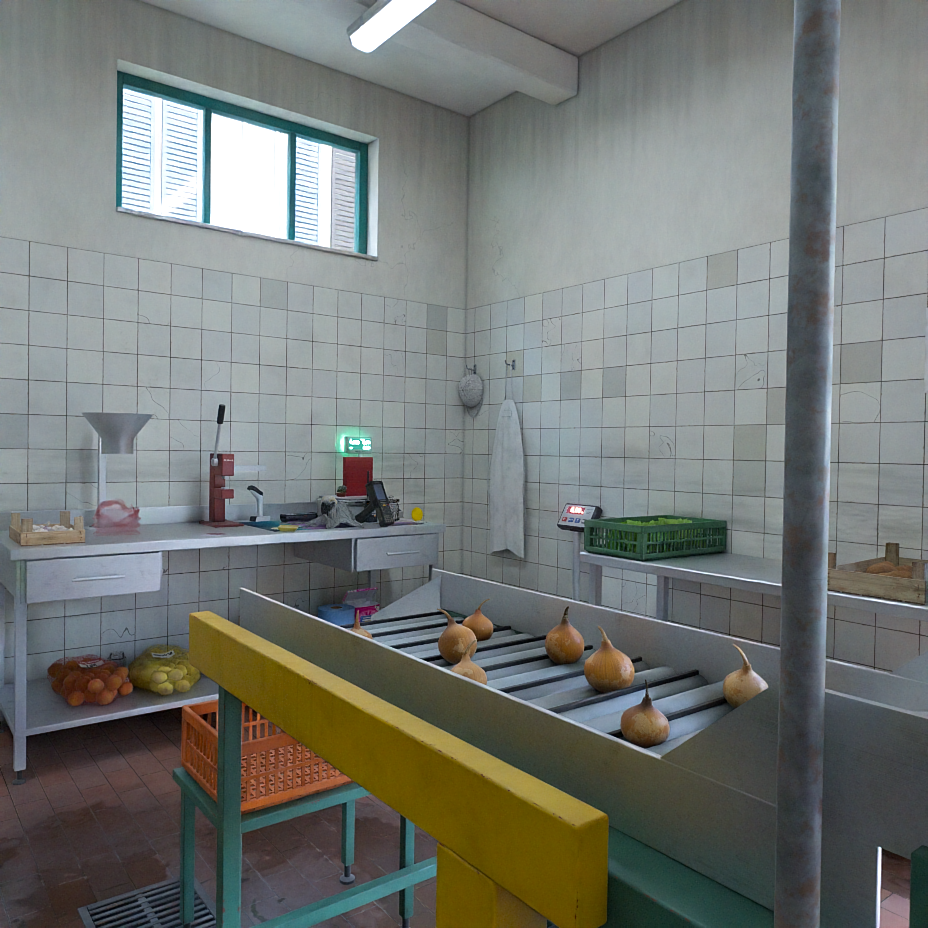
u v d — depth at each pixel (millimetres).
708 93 3384
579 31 3768
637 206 3697
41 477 3354
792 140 570
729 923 620
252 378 3931
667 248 3556
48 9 3337
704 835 689
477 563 4661
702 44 3409
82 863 2230
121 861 2244
